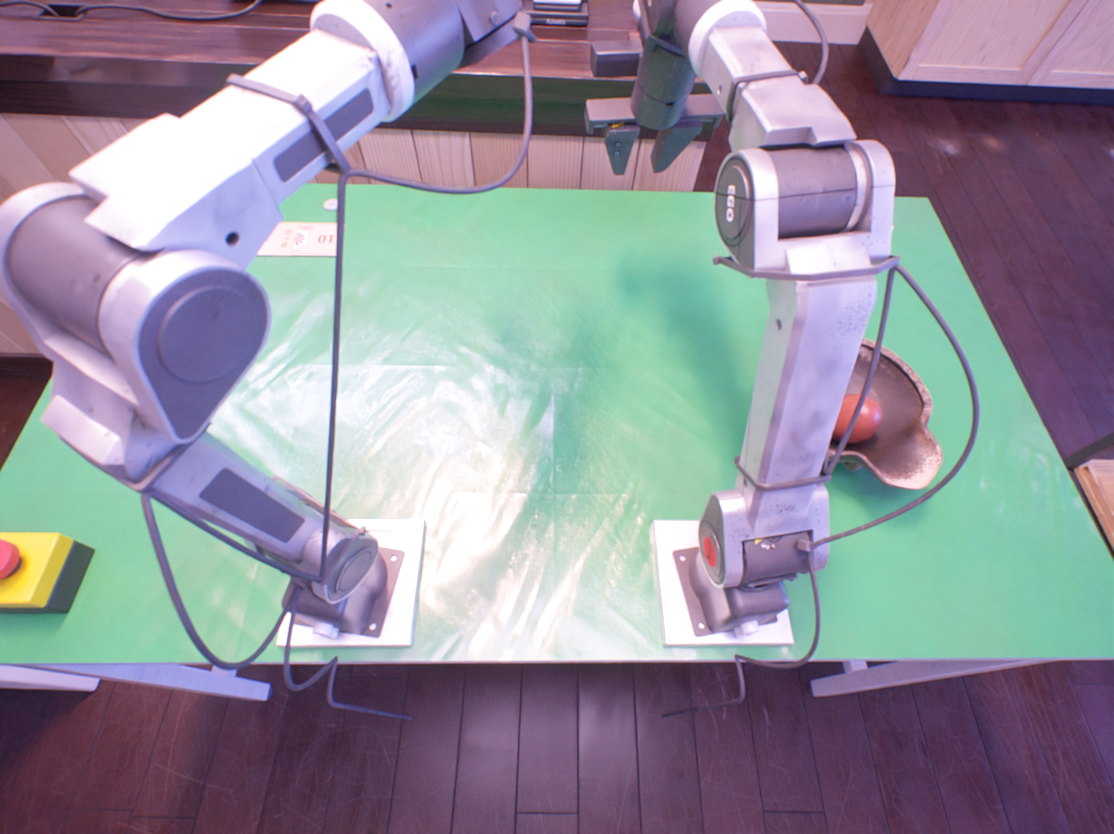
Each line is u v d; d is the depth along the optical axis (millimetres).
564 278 828
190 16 879
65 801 1117
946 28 2212
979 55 2296
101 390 246
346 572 453
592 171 1018
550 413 710
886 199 345
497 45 329
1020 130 2401
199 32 867
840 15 2615
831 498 664
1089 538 650
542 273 832
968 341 794
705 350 770
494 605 590
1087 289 1934
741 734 1217
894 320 809
